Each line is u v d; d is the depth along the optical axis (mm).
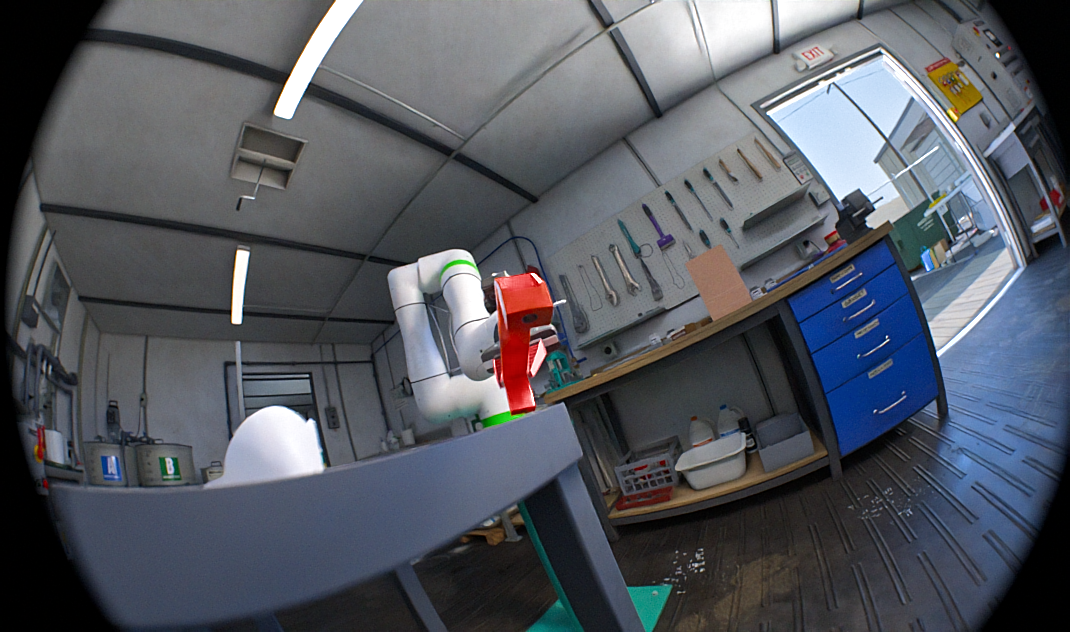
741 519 947
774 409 1398
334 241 1927
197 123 607
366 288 2682
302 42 667
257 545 68
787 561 546
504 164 1957
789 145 1366
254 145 1041
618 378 1365
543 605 858
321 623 665
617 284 1993
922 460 421
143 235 734
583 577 249
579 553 256
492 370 430
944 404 470
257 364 2429
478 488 193
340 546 102
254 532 71
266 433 209
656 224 1803
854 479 672
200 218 1033
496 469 215
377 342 3820
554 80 1423
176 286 1242
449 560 1510
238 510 71
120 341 938
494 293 443
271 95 793
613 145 2087
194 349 1807
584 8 1009
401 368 3418
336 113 1094
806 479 919
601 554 267
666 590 713
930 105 610
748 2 942
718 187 1598
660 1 959
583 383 1401
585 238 2147
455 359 2857
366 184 1620
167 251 980
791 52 1249
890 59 719
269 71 672
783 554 590
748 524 882
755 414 1462
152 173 559
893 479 489
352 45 817
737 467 1069
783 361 1348
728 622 439
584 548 256
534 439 265
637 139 1981
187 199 868
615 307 1990
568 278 2202
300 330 2804
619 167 2054
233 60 502
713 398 1617
